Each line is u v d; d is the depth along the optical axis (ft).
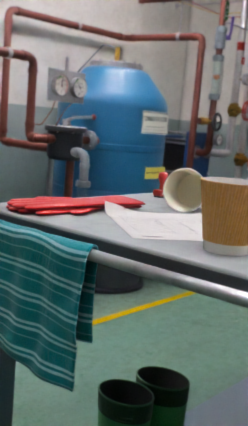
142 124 11.342
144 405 3.910
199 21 16.177
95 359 8.756
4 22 11.437
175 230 3.515
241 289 2.627
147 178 11.763
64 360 3.123
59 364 3.138
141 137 11.478
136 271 2.765
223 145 15.996
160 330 10.212
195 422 5.960
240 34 13.920
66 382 3.119
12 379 4.072
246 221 2.926
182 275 2.624
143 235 3.287
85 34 13.430
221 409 6.282
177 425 4.255
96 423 6.937
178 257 2.848
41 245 3.160
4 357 3.979
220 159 16.090
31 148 11.238
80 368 8.400
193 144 13.093
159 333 10.064
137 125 11.382
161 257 2.900
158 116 11.682
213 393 7.984
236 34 15.490
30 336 3.285
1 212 3.687
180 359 9.035
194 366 8.819
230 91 15.733
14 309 3.335
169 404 4.196
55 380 3.146
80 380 8.021
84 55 13.522
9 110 12.170
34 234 3.196
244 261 2.872
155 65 15.554
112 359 8.811
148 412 3.953
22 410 7.086
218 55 13.243
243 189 2.864
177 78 16.394
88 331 3.113
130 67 11.730
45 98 12.855
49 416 7.002
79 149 10.354
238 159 14.826
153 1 14.345
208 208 2.968
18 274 3.298
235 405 6.401
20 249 3.261
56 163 12.075
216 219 2.941
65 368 3.119
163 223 3.722
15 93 12.211
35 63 10.086
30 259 3.221
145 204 4.516
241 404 6.437
